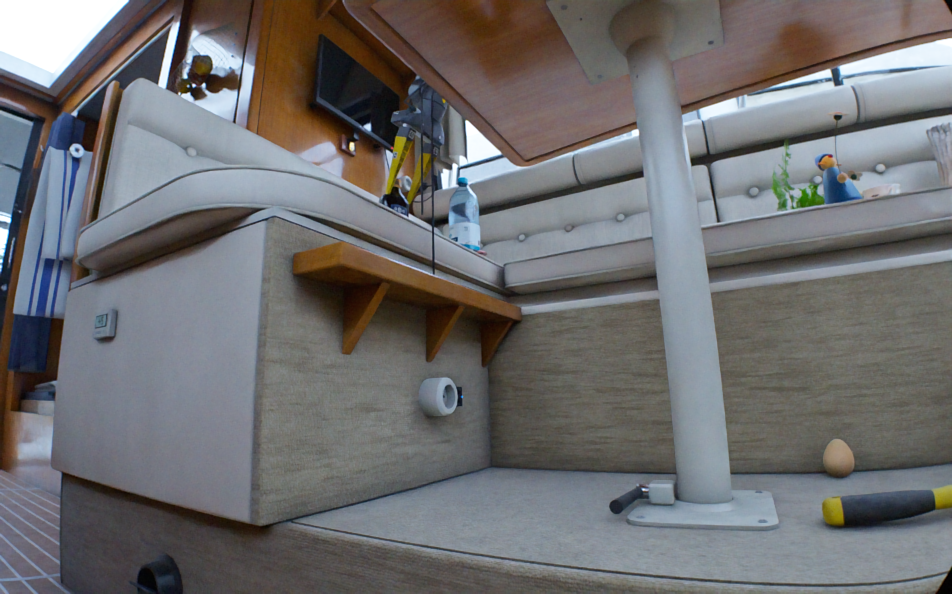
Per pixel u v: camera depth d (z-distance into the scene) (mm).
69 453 792
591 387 884
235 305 589
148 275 727
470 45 735
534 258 1043
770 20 665
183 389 619
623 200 1577
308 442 577
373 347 704
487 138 1001
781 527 427
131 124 975
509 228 1781
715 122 1447
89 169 976
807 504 501
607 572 358
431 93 963
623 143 1593
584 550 411
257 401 536
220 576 558
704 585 311
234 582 543
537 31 707
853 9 622
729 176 1415
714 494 508
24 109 2347
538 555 404
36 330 2064
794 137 1424
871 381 660
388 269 621
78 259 781
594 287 1030
